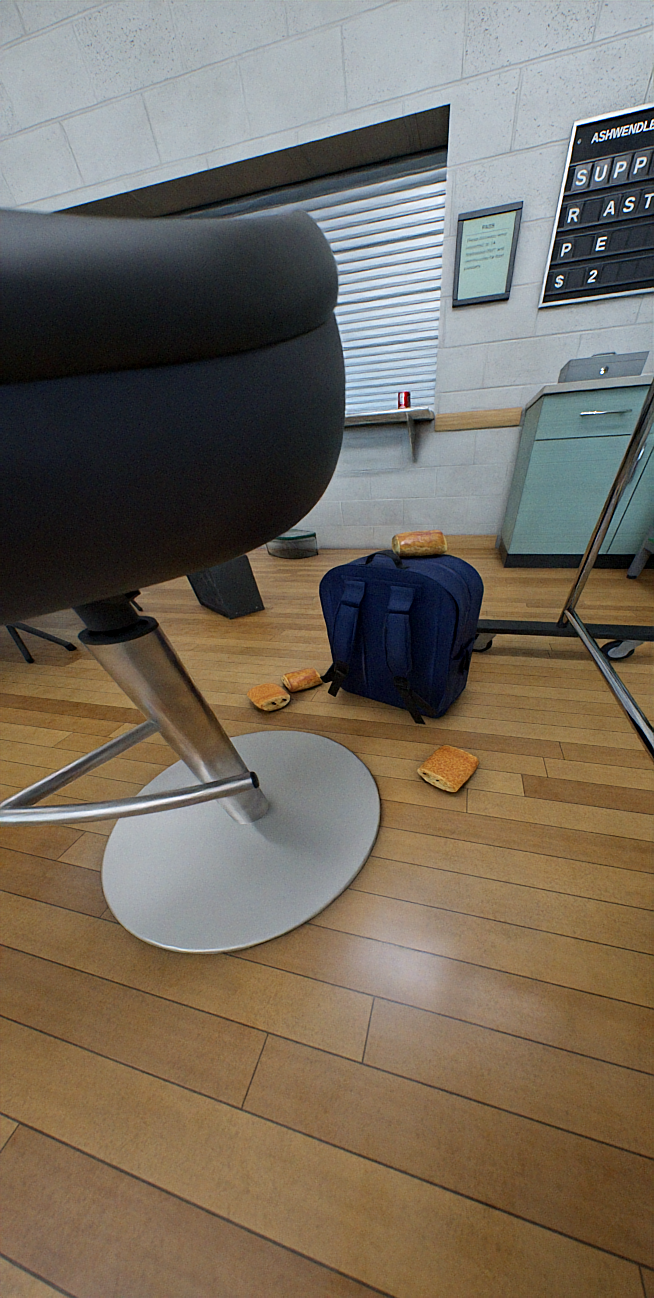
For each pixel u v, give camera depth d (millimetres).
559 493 1537
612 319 1507
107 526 133
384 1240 270
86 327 102
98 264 101
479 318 1586
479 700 866
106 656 313
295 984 406
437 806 606
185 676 375
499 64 1167
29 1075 354
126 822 596
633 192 1273
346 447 2066
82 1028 383
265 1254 267
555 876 496
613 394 1280
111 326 106
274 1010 388
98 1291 258
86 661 1156
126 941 452
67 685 1027
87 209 1625
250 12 1192
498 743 732
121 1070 354
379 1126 317
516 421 1806
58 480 113
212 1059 358
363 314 1803
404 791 637
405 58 1193
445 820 582
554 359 1629
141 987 411
